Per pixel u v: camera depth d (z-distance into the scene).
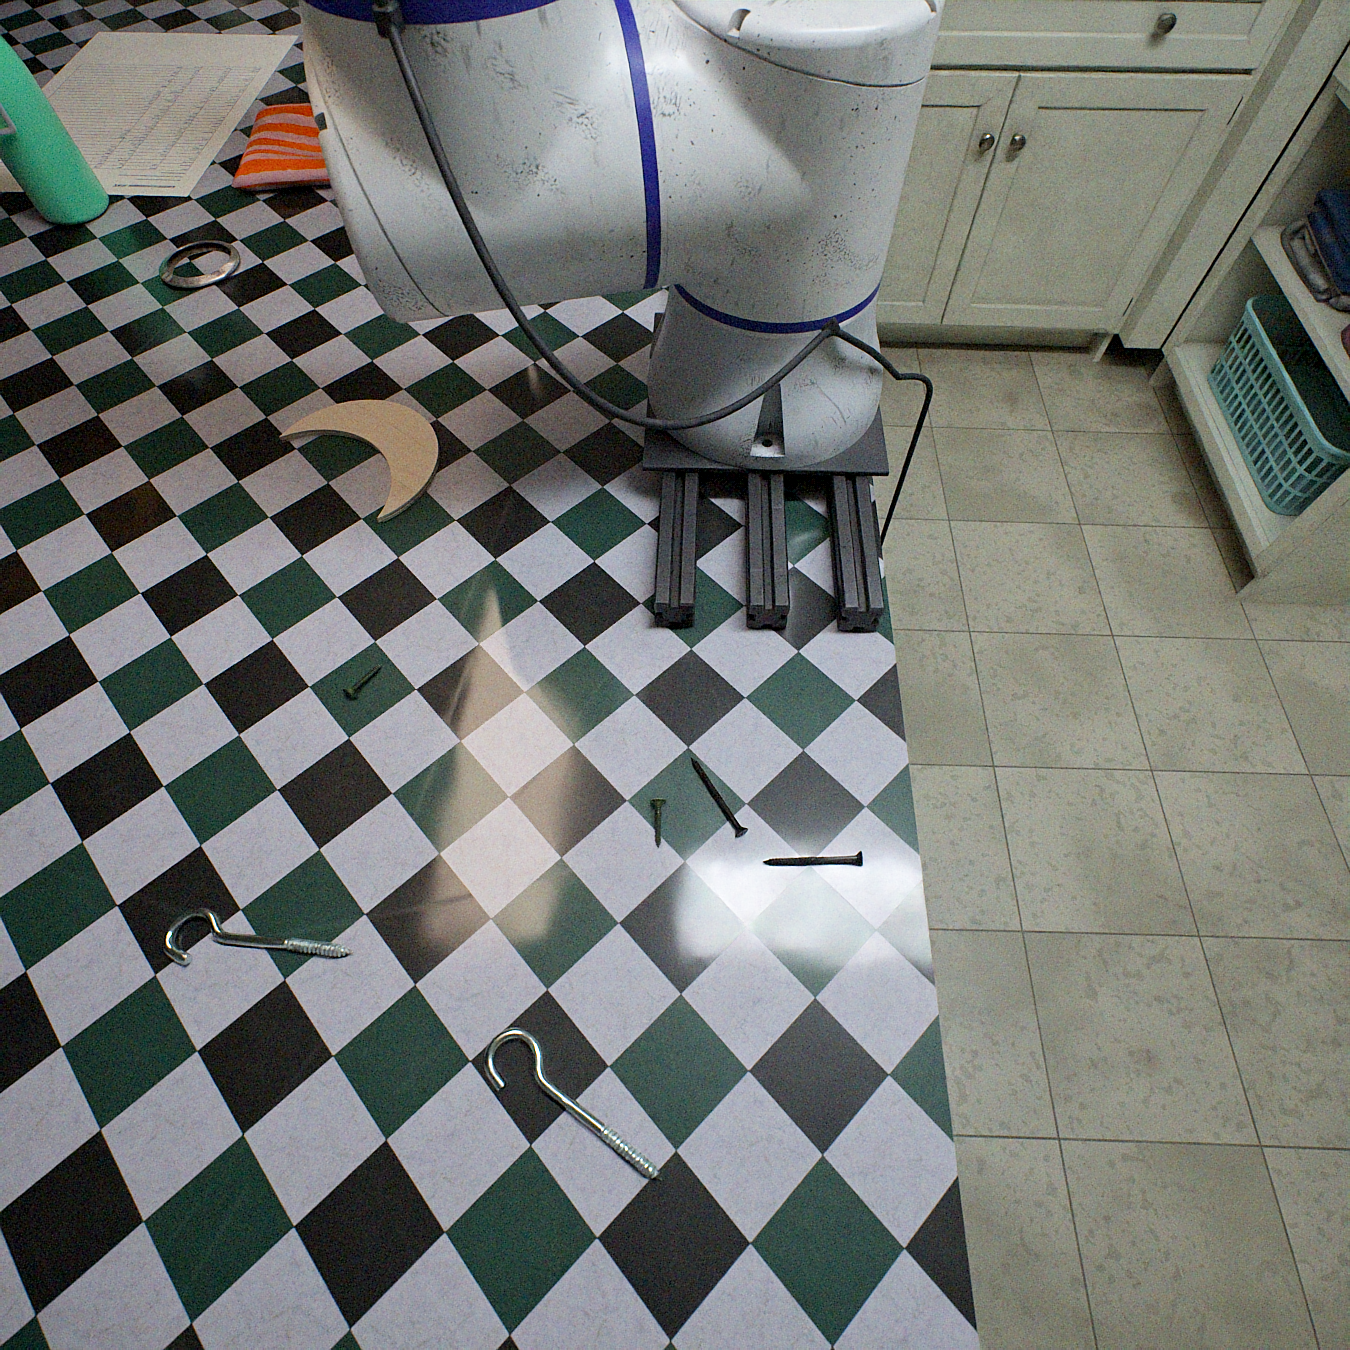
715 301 0.524
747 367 0.555
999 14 1.385
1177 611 1.642
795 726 0.540
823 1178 0.406
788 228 0.464
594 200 0.425
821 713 0.545
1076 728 1.502
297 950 0.460
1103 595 1.663
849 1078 0.430
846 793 0.515
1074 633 1.614
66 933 0.468
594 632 0.579
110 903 0.478
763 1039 0.440
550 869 0.489
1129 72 1.462
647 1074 0.431
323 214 0.863
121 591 0.599
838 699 0.551
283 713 0.545
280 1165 0.408
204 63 1.050
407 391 0.714
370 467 0.665
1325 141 1.492
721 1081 0.429
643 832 0.501
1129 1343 1.037
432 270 0.437
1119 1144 1.152
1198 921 1.317
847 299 0.521
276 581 0.603
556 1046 0.438
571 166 0.412
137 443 0.681
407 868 0.489
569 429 0.687
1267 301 1.678
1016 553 1.721
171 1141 0.414
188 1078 0.429
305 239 0.839
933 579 1.684
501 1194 0.402
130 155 0.928
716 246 0.466
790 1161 0.410
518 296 0.476
